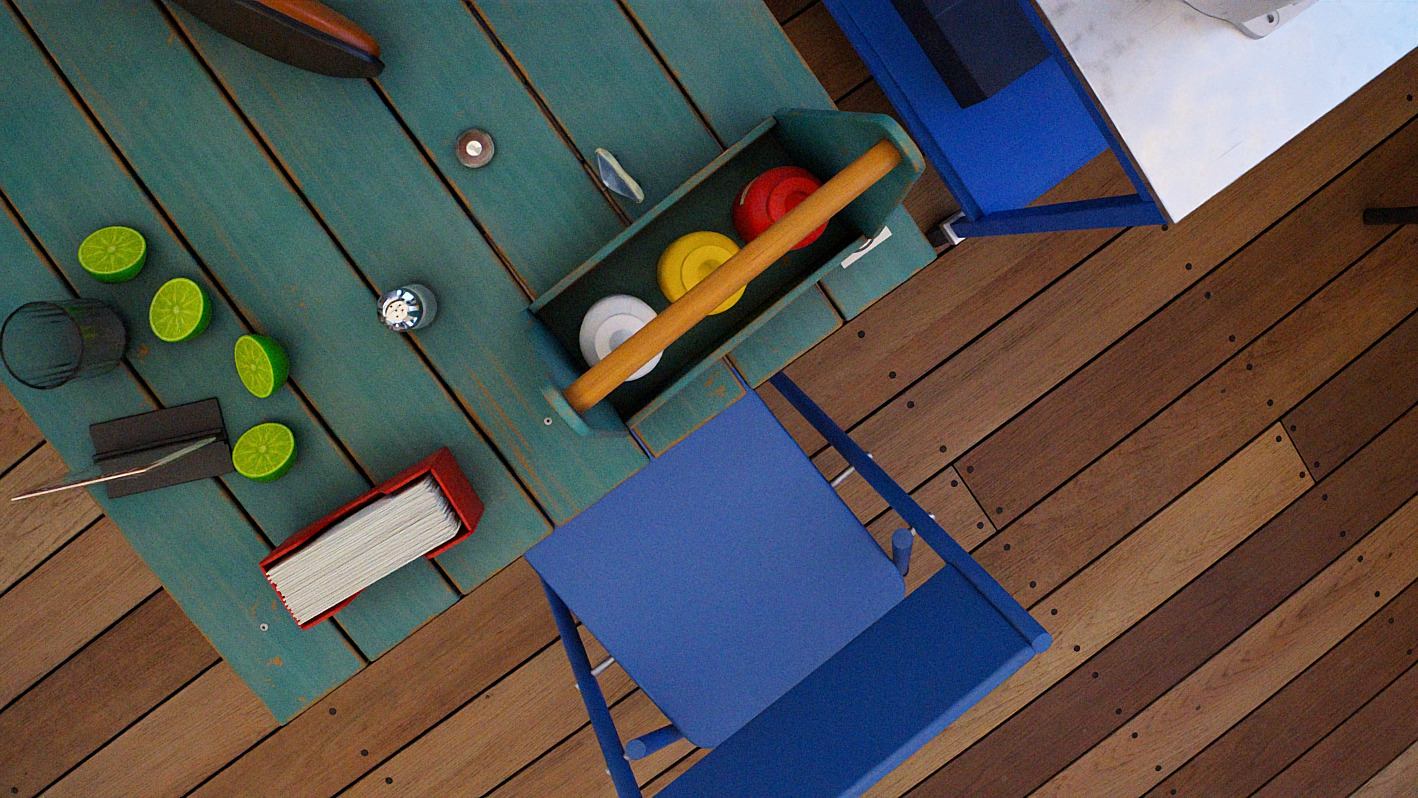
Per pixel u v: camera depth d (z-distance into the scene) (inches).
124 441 34.93
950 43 53.30
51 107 33.41
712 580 49.33
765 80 36.19
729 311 36.73
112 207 34.08
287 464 34.52
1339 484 73.00
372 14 34.36
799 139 33.23
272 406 35.57
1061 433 69.90
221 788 66.16
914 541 69.62
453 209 35.49
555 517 37.22
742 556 49.36
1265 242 70.01
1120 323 69.45
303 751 66.51
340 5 34.19
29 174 33.59
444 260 35.67
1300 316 71.01
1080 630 71.87
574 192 35.91
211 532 35.83
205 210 34.49
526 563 66.73
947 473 69.31
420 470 32.86
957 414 68.87
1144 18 37.98
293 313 35.27
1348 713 75.53
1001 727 72.10
